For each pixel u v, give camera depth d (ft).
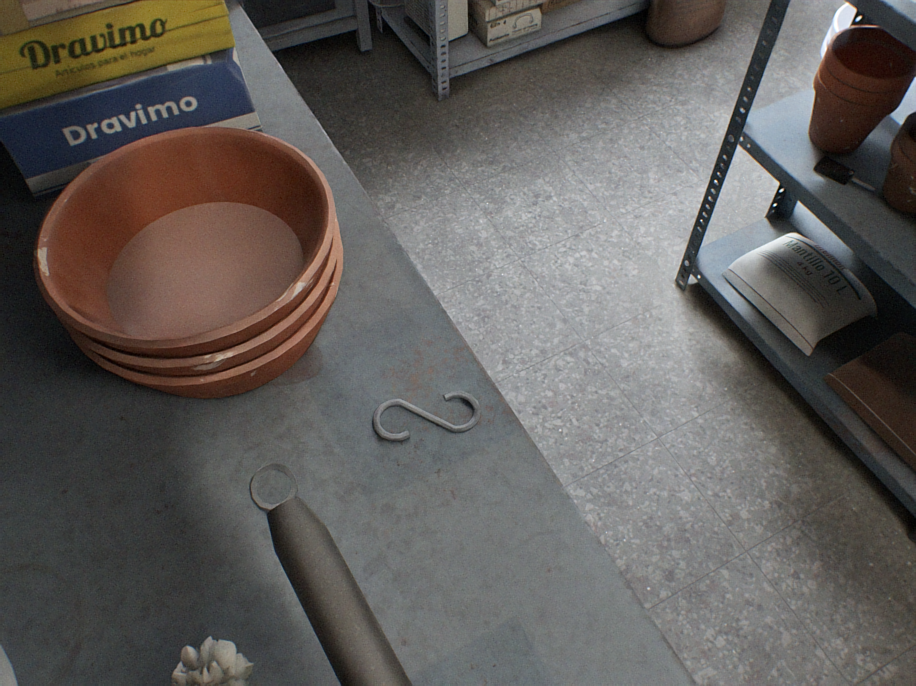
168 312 1.543
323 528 1.125
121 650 1.326
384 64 8.502
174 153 1.639
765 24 4.788
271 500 1.474
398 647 1.324
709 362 6.334
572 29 8.342
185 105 1.882
